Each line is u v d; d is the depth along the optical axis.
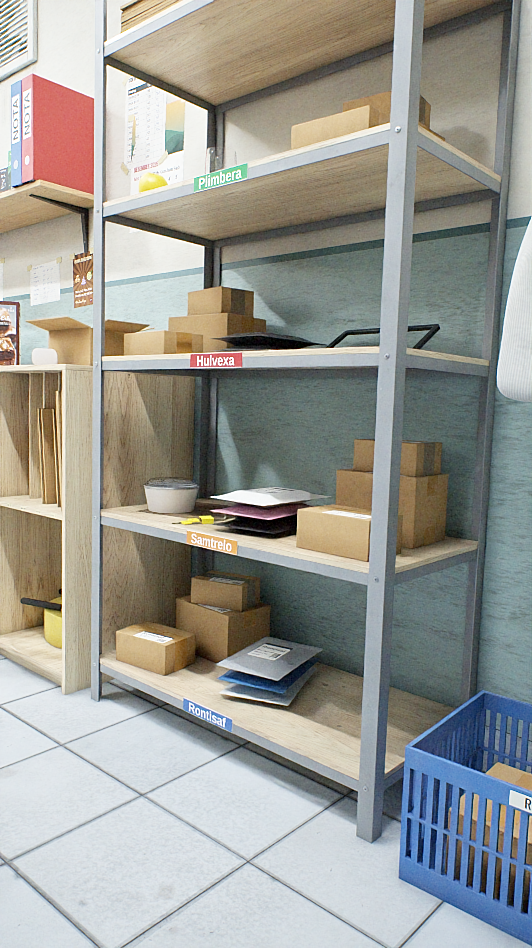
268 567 2.016
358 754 1.405
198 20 1.583
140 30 1.623
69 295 2.606
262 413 1.998
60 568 2.359
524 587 1.520
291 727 1.513
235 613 1.851
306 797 1.461
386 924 1.109
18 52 2.808
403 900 1.164
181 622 1.967
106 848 1.275
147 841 1.299
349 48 1.686
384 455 1.245
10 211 2.559
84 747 1.641
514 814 1.085
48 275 2.690
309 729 1.507
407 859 1.204
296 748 1.428
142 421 2.036
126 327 2.042
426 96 1.608
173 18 1.548
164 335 1.673
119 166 2.366
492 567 1.566
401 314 1.219
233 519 1.614
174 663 1.798
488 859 1.109
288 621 1.977
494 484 1.552
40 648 2.111
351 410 1.794
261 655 1.688
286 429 1.942
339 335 1.731
